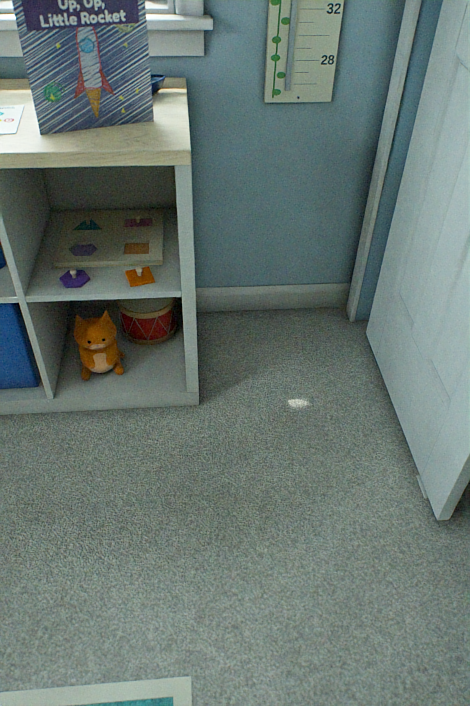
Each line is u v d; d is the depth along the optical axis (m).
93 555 1.185
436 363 1.220
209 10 1.227
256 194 1.528
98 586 1.138
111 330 1.413
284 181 1.509
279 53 1.285
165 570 1.164
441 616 1.109
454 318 1.129
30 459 1.356
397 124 1.348
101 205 1.481
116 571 1.161
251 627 1.086
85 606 1.109
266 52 1.283
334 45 1.283
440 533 1.237
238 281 1.716
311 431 1.434
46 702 0.984
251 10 1.233
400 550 1.207
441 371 1.198
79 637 1.067
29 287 1.239
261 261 1.674
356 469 1.354
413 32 1.208
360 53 1.311
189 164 1.042
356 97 1.377
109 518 1.247
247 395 1.518
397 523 1.252
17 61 1.262
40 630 1.075
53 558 1.178
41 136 1.050
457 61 1.078
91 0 0.946
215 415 1.466
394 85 1.301
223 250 1.638
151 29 1.207
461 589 1.148
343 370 1.594
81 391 1.449
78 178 1.427
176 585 1.142
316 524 1.247
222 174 1.481
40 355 1.328
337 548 1.207
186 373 1.407
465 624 1.099
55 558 1.178
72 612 1.100
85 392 1.447
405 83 1.286
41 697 0.991
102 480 1.317
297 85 1.335
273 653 1.054
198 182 1.491
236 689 1.009
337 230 1.625
